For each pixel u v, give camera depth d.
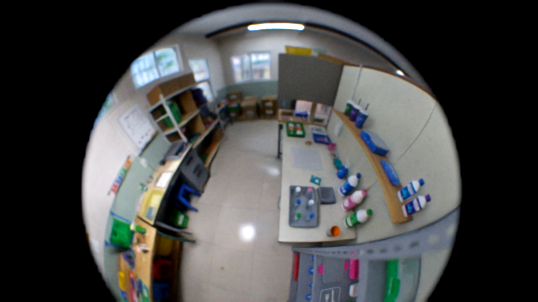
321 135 1.138
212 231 1.359
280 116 1.453
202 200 1.598
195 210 1.445
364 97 0.423
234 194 1.641
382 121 0.350
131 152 0.547
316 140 1.062
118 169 0.394
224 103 2.097
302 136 1.122
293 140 1.113
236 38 0.833
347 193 0.716
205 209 1.522
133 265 0.359
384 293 0.098
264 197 1.607
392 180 0.280
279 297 0.931
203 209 1.521
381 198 0.439
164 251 0.881
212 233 1.345
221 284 0.997
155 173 0.971
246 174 1.820
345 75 0.507
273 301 0.903
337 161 0.905
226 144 2.284
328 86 0.759
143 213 0.682
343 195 0.752
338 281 0.394
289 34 0.761
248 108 2.555
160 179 0.902
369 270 0.146
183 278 0.956
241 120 2.912
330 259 0.465
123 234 0.382
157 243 0.798
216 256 1.189
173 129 0.944
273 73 1.983
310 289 0.637
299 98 0.980
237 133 2.501
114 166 0.326
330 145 0.984
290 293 0.875
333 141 1.087
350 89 0.538
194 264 1.097
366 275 0.142
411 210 0.184
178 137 1.328
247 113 2.708
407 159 0.239
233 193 1.650
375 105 0.356
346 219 0.637
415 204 0.167
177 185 1.211
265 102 2.381
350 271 0.401
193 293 0.861
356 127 0.512
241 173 1.835
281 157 1.997
